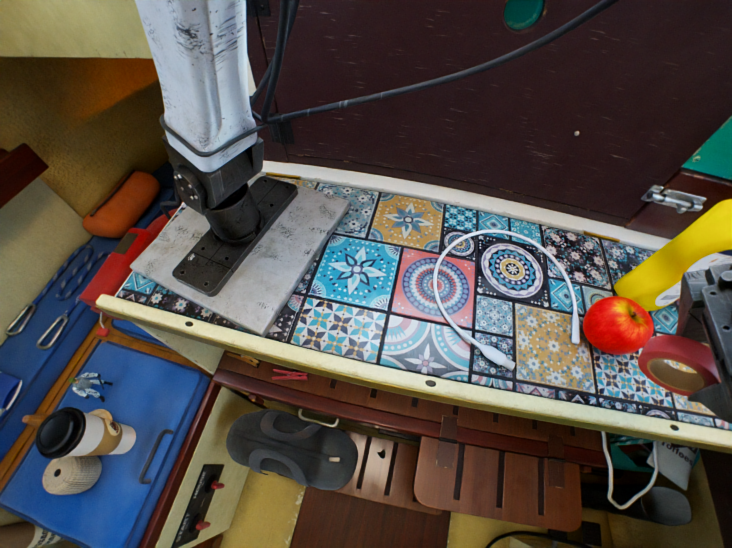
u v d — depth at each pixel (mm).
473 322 340
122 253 691
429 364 313
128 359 653
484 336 330
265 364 604
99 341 678
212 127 206
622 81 273
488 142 374
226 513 824
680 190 350
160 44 159
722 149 302
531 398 279
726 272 131
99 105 888
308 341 323
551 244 405
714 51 231
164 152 1093
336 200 418
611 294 363
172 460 572
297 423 653
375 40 301
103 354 658
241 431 614
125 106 958
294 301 348
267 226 382
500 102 327
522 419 554
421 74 322
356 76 340
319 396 573
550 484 490
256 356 316
